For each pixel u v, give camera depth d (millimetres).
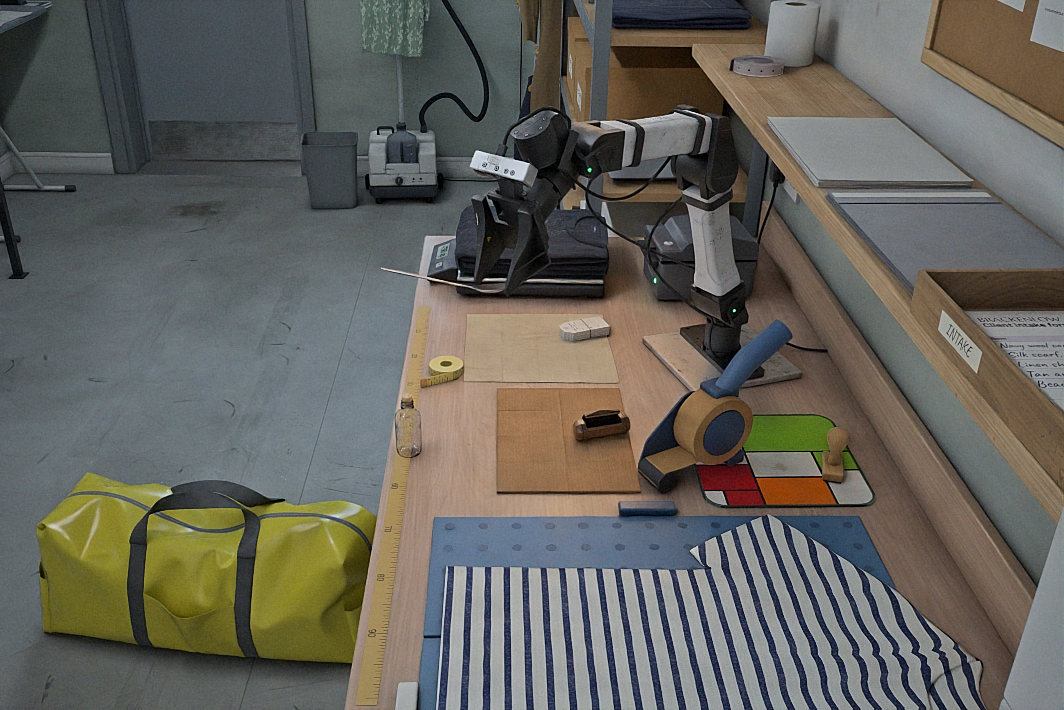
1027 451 771
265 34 5354
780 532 1399
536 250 1394
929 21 1461
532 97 3670
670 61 2751
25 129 5347
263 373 3595
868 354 1692
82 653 2411
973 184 1320
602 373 1800
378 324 3949
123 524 2334
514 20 5161
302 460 3125
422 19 4809
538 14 3558
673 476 1483
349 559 2264
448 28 5169
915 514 1458
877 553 1372
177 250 4556
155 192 5216
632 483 1502
